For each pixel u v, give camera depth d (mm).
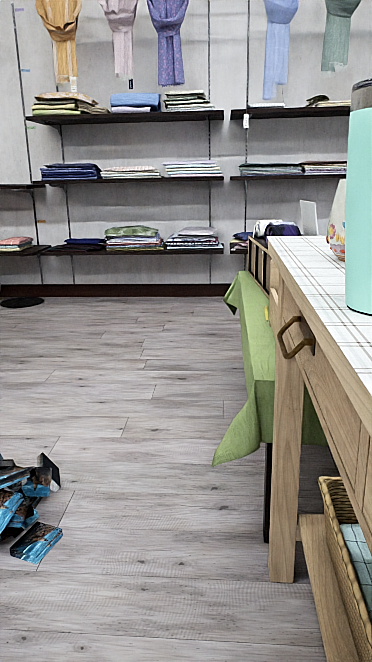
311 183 3313
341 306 428
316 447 1596
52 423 1790
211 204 3406
